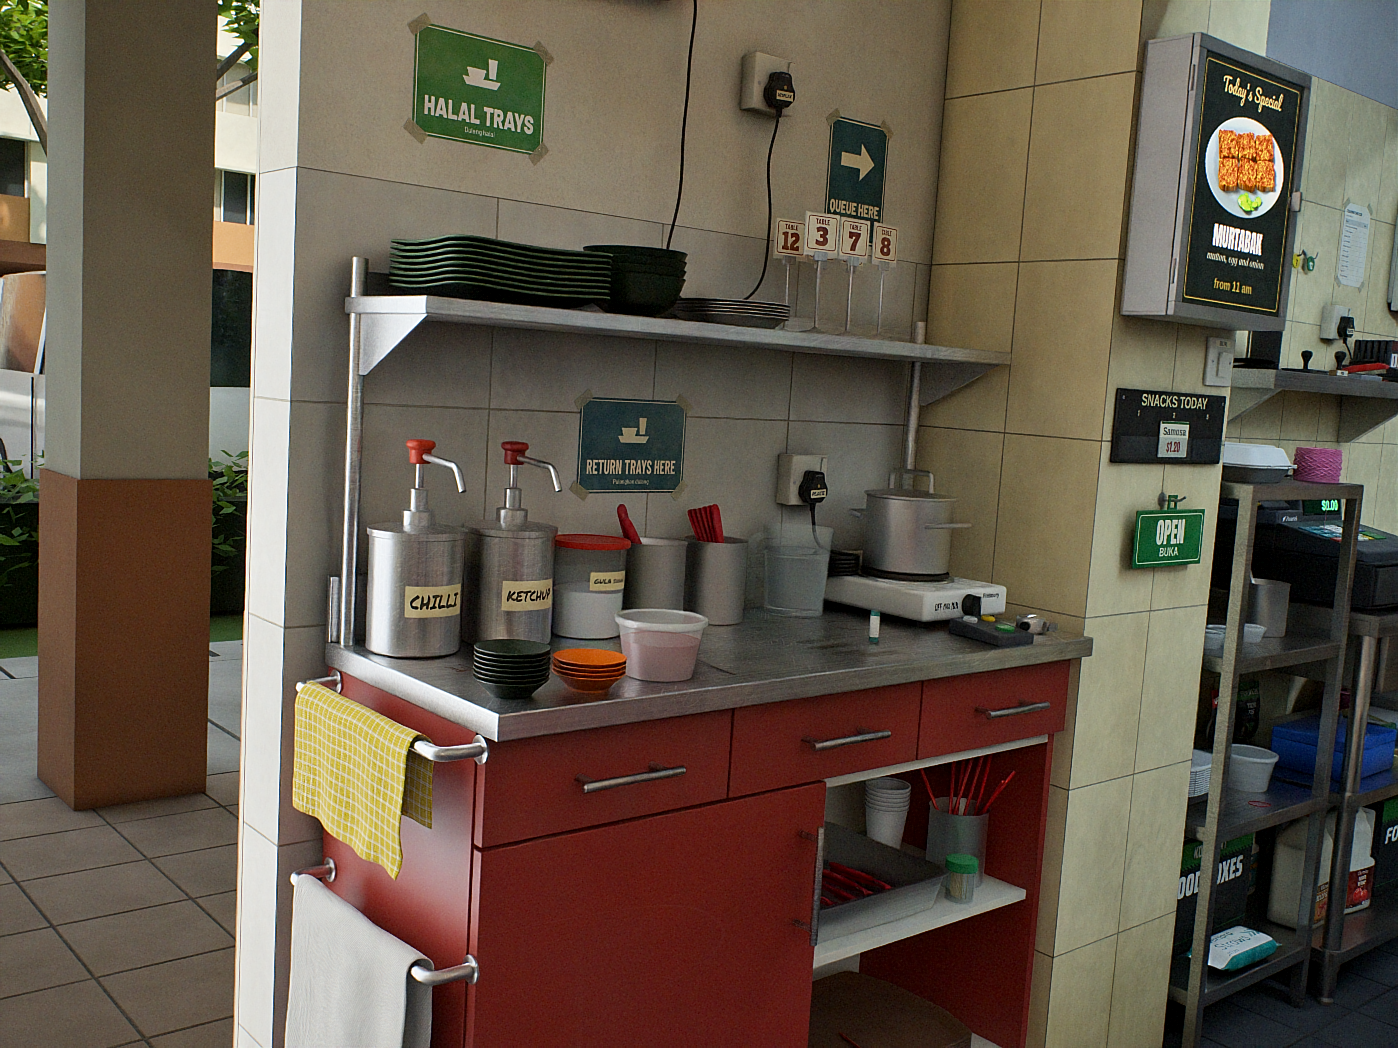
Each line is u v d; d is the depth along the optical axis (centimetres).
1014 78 237.9
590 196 202.7
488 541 182.9
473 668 171.9
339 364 180.4
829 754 190.4
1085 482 228.9
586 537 200.8
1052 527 234.1
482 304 165.9
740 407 227.1
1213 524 252.9
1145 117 220.3
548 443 203.4
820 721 188.4
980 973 239.9
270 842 185.2
